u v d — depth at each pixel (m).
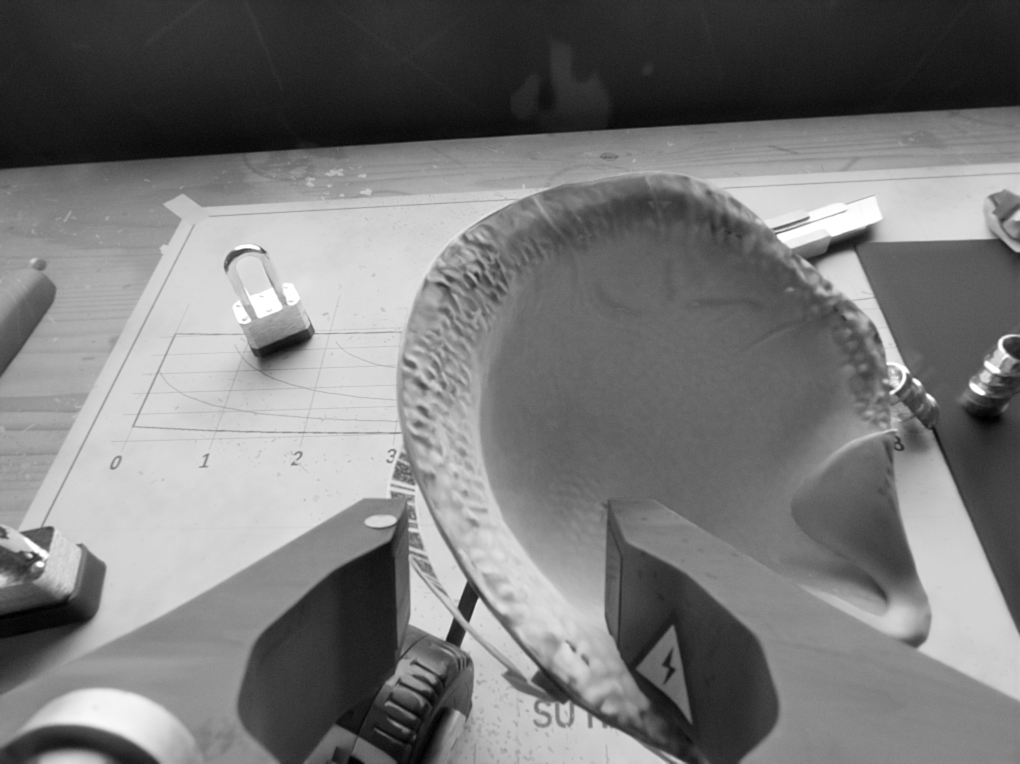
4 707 0.072
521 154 0.577
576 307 0.171
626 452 0.188
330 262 0.505
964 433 0.362
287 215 0.548
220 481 0.387
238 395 0.428
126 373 0.449
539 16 0.589
